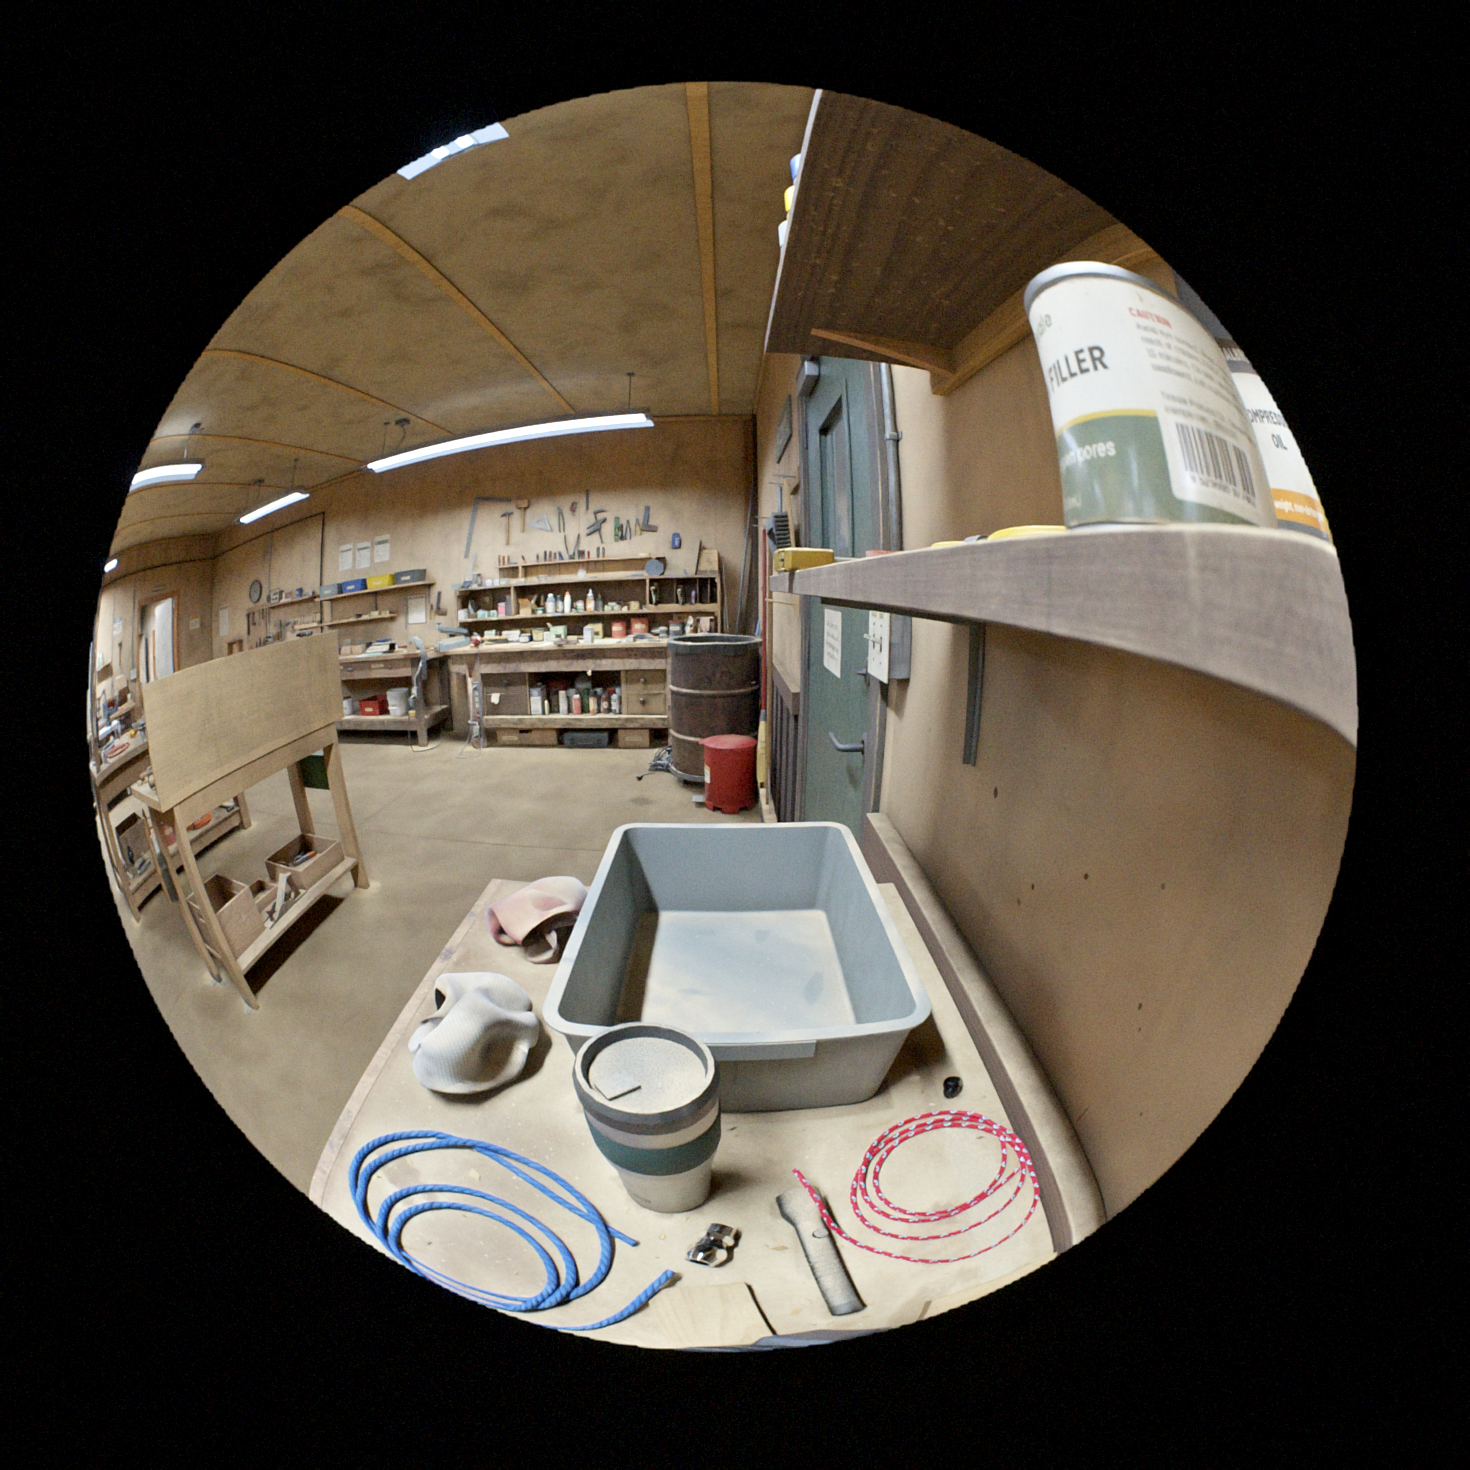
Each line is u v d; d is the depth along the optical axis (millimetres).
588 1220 249
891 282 370
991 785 572
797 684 2298
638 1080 260
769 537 2379
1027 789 487
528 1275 164
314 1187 130
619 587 4894
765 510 3787
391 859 2501
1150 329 52
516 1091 396
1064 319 73
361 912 1966
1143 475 70
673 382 3634
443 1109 346
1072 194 85
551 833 2984
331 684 1975
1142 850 293
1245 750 187
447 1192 240
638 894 727
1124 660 326
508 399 3582
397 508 4679
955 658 680
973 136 67
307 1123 708
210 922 991
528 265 1658
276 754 1570
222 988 1068
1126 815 320
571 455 4619
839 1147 343
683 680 3519
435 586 4876
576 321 2407
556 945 616
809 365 1449
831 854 720
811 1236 227
